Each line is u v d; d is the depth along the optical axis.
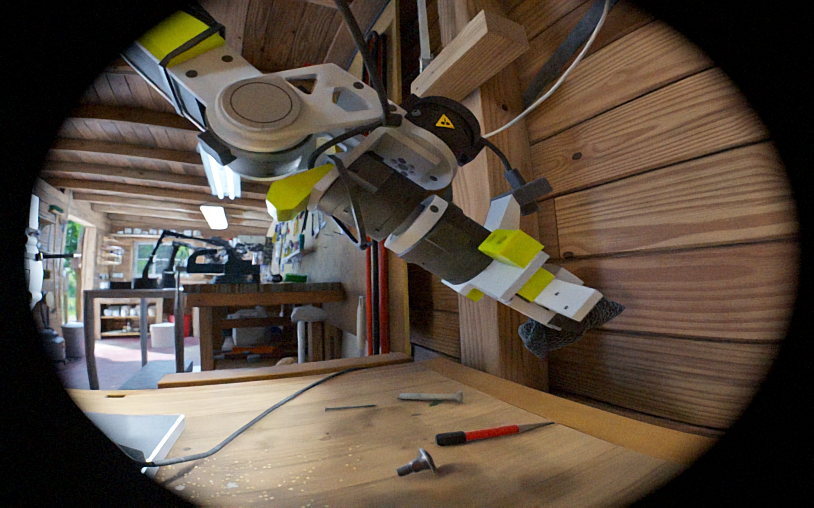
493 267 0.214
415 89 0.557
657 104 0.360
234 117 0.161
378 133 0.207
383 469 0.202
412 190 0.211
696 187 0.328
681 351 0.335
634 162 0.392
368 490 0.177
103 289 1.563
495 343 0.472
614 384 0.403
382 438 0.249
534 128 0.541
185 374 0.424
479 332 0.505
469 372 0.440
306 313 0.758
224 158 0.182
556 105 0.498
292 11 1.068
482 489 0.175
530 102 0.545
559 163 0.497
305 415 0.297
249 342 1.855
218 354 1.717
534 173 0.542
